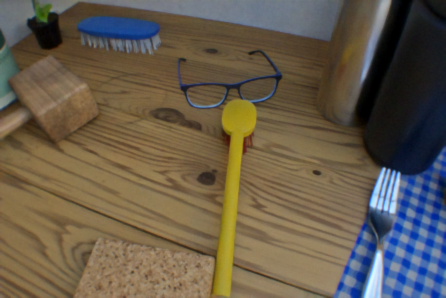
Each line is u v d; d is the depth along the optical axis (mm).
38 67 427
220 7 619
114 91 481
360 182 365
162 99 467
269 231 325
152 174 375
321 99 430
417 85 287
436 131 306
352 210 340
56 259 302
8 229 322
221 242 296
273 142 408
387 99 329
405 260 299
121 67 525
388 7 301
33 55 561
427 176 368
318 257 305
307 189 360
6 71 435
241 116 375
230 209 311
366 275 291
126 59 541
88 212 339
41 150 400
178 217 336
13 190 357
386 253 305
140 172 377
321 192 357
